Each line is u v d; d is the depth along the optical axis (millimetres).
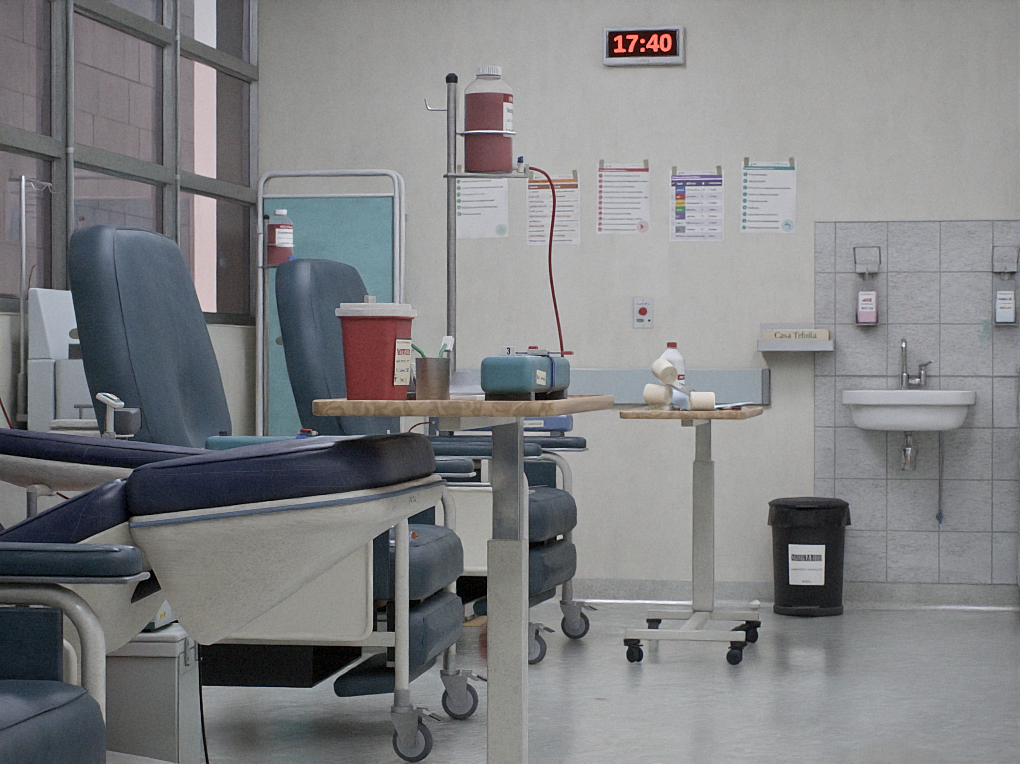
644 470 9329
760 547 9253
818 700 6680
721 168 9261
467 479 7542
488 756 4473
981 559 9098
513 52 9401
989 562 9092
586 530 9373
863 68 9159
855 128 9168
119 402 5205
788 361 9224
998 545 9085
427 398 3980
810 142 9199
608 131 9338
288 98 9566
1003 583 9084
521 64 9396
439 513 7464
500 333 9424
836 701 6660
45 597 3268
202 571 3979
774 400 9236
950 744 5911
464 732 6095
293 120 9564
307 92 9552
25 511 6778
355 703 6611
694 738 6001
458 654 7724
